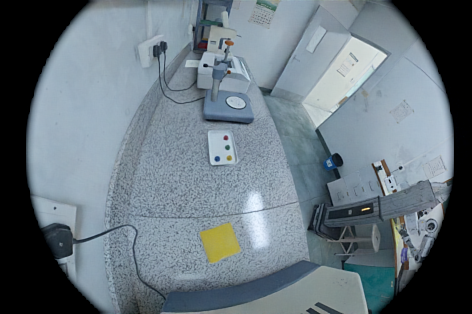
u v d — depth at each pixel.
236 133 0.493
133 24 0.148
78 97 0.089
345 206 0.894
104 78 0.141
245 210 0.348
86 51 0.067
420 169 0.478
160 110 0.445
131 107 0.283
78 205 0.090
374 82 0.995
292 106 2.567
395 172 0.817
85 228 0.090
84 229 0.087
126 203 0.233
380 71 0.846
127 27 0.135
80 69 0.072
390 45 0.525
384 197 0.540
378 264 0.501
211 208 0.324
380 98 0.968
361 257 0.817
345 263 0.896
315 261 0.979
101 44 0.092
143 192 0.282
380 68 0.829
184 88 0.560
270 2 0.912
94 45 0.078
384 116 0.958
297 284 0.165
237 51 1.663
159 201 0.287
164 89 0.507
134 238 0.204
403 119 0.689
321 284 0.135
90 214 0.114
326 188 1.606
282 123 2.076
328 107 3.123
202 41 1.205
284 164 0.482
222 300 0.145
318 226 1.047
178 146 0.391
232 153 0.436
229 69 0.526
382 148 1.024
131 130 0.276
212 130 0.467
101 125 0.165
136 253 0.188
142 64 0.272
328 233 0.979
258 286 0.192
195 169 0.370
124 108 0.247
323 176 1.724
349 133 1.570
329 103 2.962
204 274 0.217
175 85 0.556
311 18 1.058
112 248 0.130
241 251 0.278
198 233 0.277
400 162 0.747
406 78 0.509
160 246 0.225
